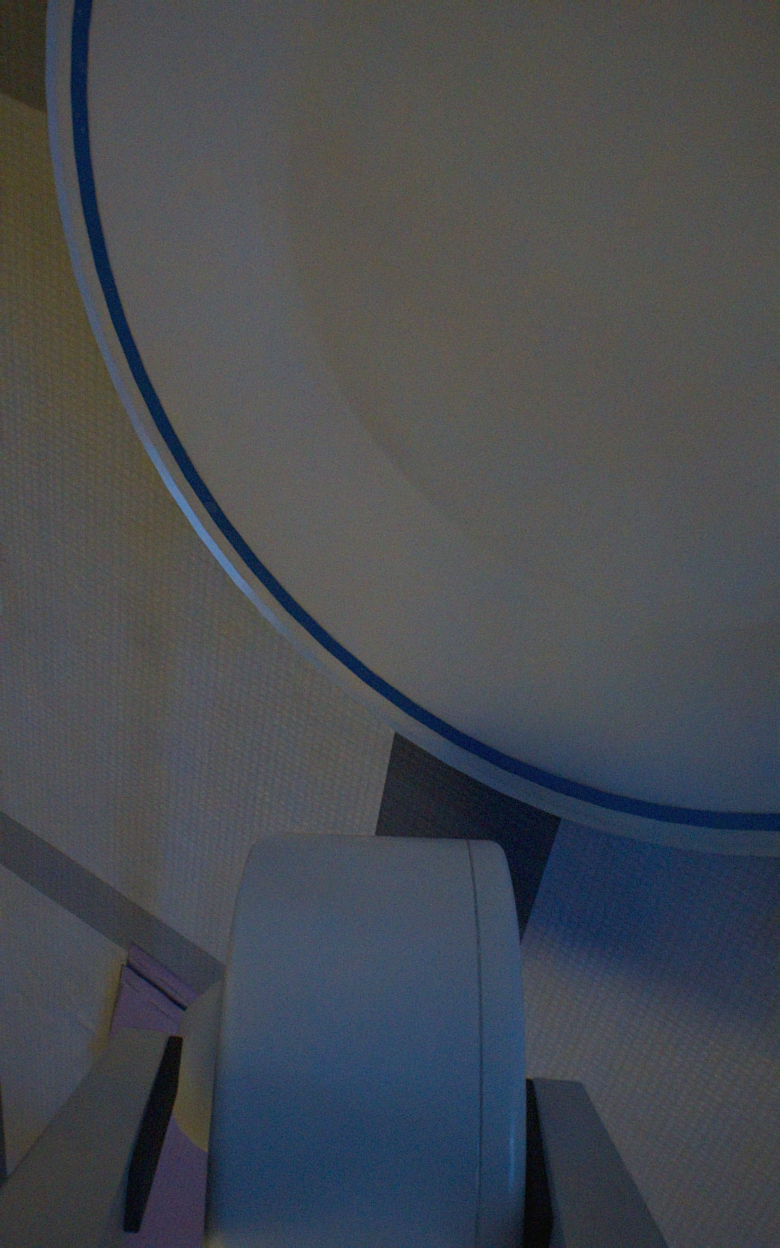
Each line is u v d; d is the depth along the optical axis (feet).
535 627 0.855
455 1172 0.611
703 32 0.633
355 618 0.917
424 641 0.898
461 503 0.847
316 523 0.903
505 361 0.779
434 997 0.647
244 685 1.086
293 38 0.750
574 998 1.053
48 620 1.191
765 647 0.771
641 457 0.761
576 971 1.037
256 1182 0.610
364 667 0.926
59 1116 0.612
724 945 0.940
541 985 1.067
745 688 0.786
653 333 0.721
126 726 1.205
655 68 0.653
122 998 1.439
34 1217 0.542
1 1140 1.848
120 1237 0.599
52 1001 1.554
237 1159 0.612
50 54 0.806
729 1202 1.071
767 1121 1.002
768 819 0.800
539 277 0.741
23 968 1.552
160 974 1.384
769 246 0.665
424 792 1.031
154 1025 1.428
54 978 1.523
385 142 0.753
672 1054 1.023
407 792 1.042
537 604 0.849
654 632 0.811
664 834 0.846
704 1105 1.031
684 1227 1.118
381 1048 0.631
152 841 1.273
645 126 0.669
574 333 0.746
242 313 0.858
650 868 0.942
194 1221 1.603
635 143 0.676
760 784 0.797
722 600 0.778
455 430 0.823
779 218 0.655
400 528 0.878
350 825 1.101
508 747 0.891
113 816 1.289
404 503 0.870
